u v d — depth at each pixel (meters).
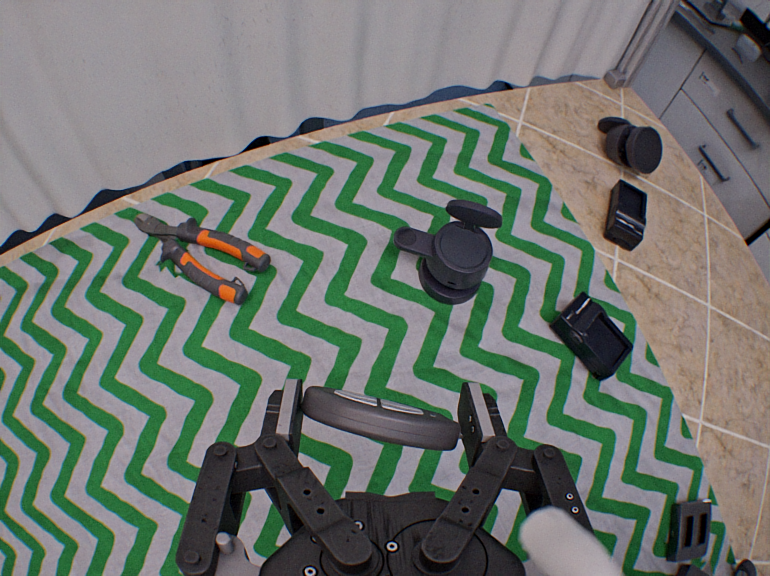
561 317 0.464
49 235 0.483
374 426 0.181
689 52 0.864
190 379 0.433
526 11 0.546
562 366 0.479
